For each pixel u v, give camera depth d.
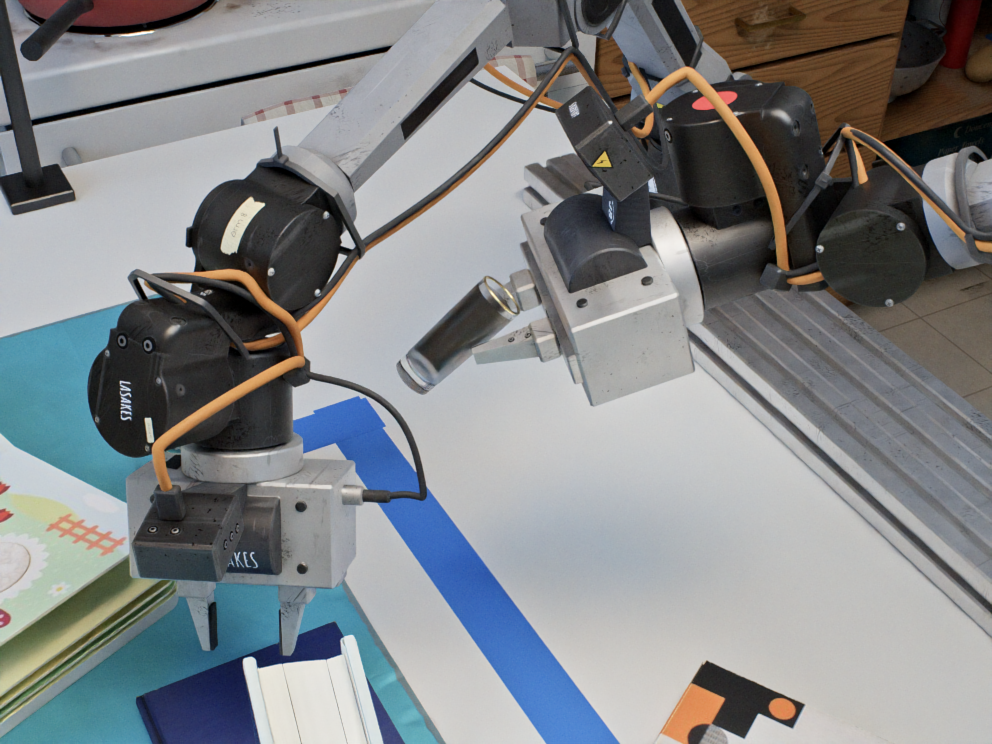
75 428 1.010
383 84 0.738
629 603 0.884
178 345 0.648
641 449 1.004
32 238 1.216
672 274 0.694
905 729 0.807
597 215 0.701
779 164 0.669
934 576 0.898
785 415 0.997
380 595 0.885
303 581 0.719
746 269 0.703
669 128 0.683
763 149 0.669
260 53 1.530
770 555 0.920
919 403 0.989
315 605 0.876
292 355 0.706
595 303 0.676
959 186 0.629
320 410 1.032
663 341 0.681
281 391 0.717
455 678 0.832
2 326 1.110
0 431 1.005
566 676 0.835
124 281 1.164
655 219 0.706
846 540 0.933
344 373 1.069
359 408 1.035
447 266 1.191
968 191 0.632
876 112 2.140
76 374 1.061
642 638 0.860
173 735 0.780
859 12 1.997
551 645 0.854
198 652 0.843
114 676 0.827
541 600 0.884
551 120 1.411
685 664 0.844
